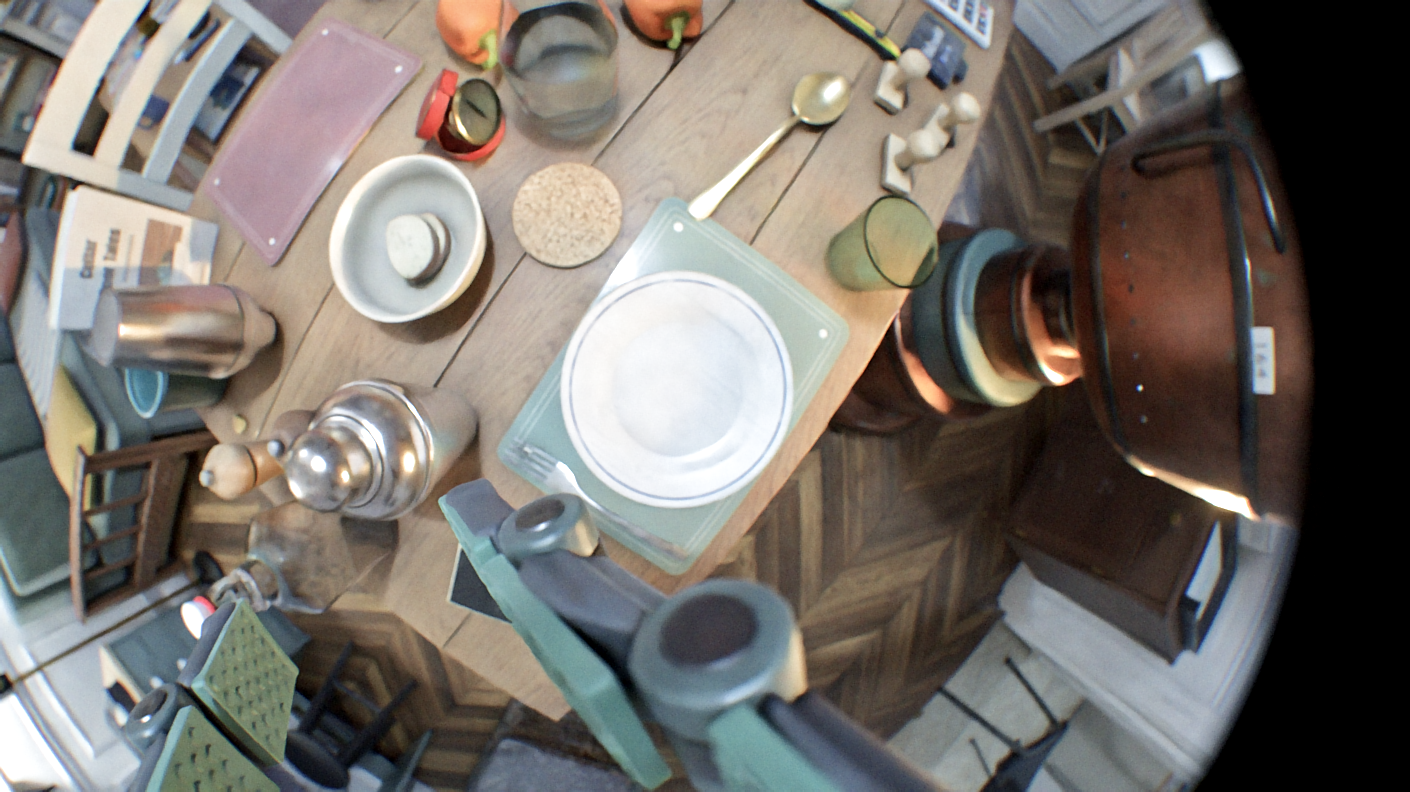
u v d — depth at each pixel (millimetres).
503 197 384
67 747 419
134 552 1066
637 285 354
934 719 1086
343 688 1097
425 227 352
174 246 360
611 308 358
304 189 400
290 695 72
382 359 406
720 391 366
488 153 381
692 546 383
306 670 1328
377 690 1293
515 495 402
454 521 83
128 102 380
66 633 709
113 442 855
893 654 1095
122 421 881
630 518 387
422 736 1275
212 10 744
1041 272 367
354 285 354
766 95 352
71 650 608
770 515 1114
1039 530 756
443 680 1256
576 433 367
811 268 360
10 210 835
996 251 470
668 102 363
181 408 376
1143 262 150
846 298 358
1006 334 424
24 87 700
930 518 1060
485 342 395
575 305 385
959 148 328
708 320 359
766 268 360
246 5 448
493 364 396
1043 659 979
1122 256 175
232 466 291
